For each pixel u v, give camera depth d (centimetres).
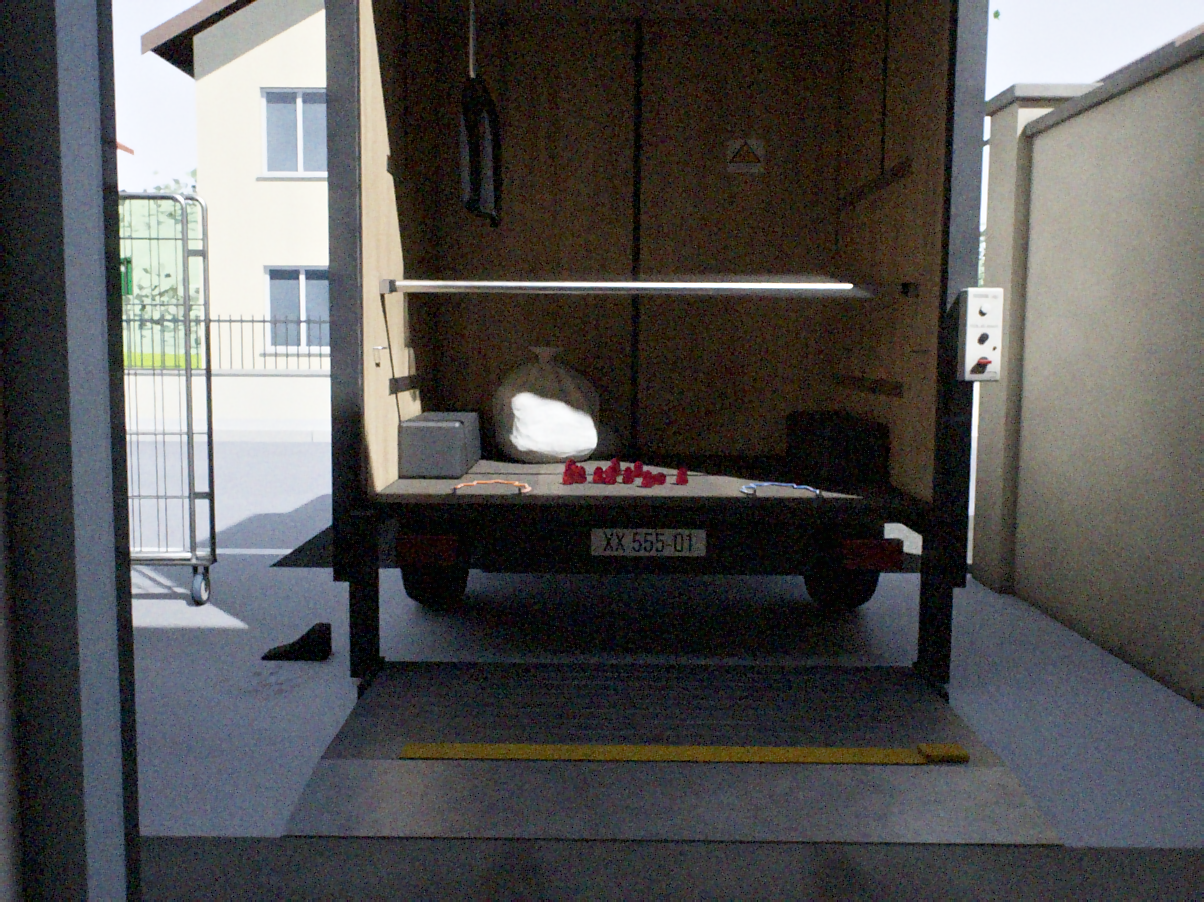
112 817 92.2
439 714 284.6
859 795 239.5
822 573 402.7
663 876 208.3
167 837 223.1
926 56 341.1
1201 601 309.0
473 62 345.9
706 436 475.6
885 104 389.8
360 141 322.2
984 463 466.2
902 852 218.9
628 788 241.7
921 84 346.1
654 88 462.1
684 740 267.2
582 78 462.1
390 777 245.7
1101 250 372.5
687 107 462.7
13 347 83.7
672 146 464.3
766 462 447.5
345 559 330.0
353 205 320.1
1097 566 373.5
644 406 474.7
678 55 460.7
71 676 86.1
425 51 436.6
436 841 222.2
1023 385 439.9
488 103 359.5
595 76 461.9
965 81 314.9
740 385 473.4
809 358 472.0
